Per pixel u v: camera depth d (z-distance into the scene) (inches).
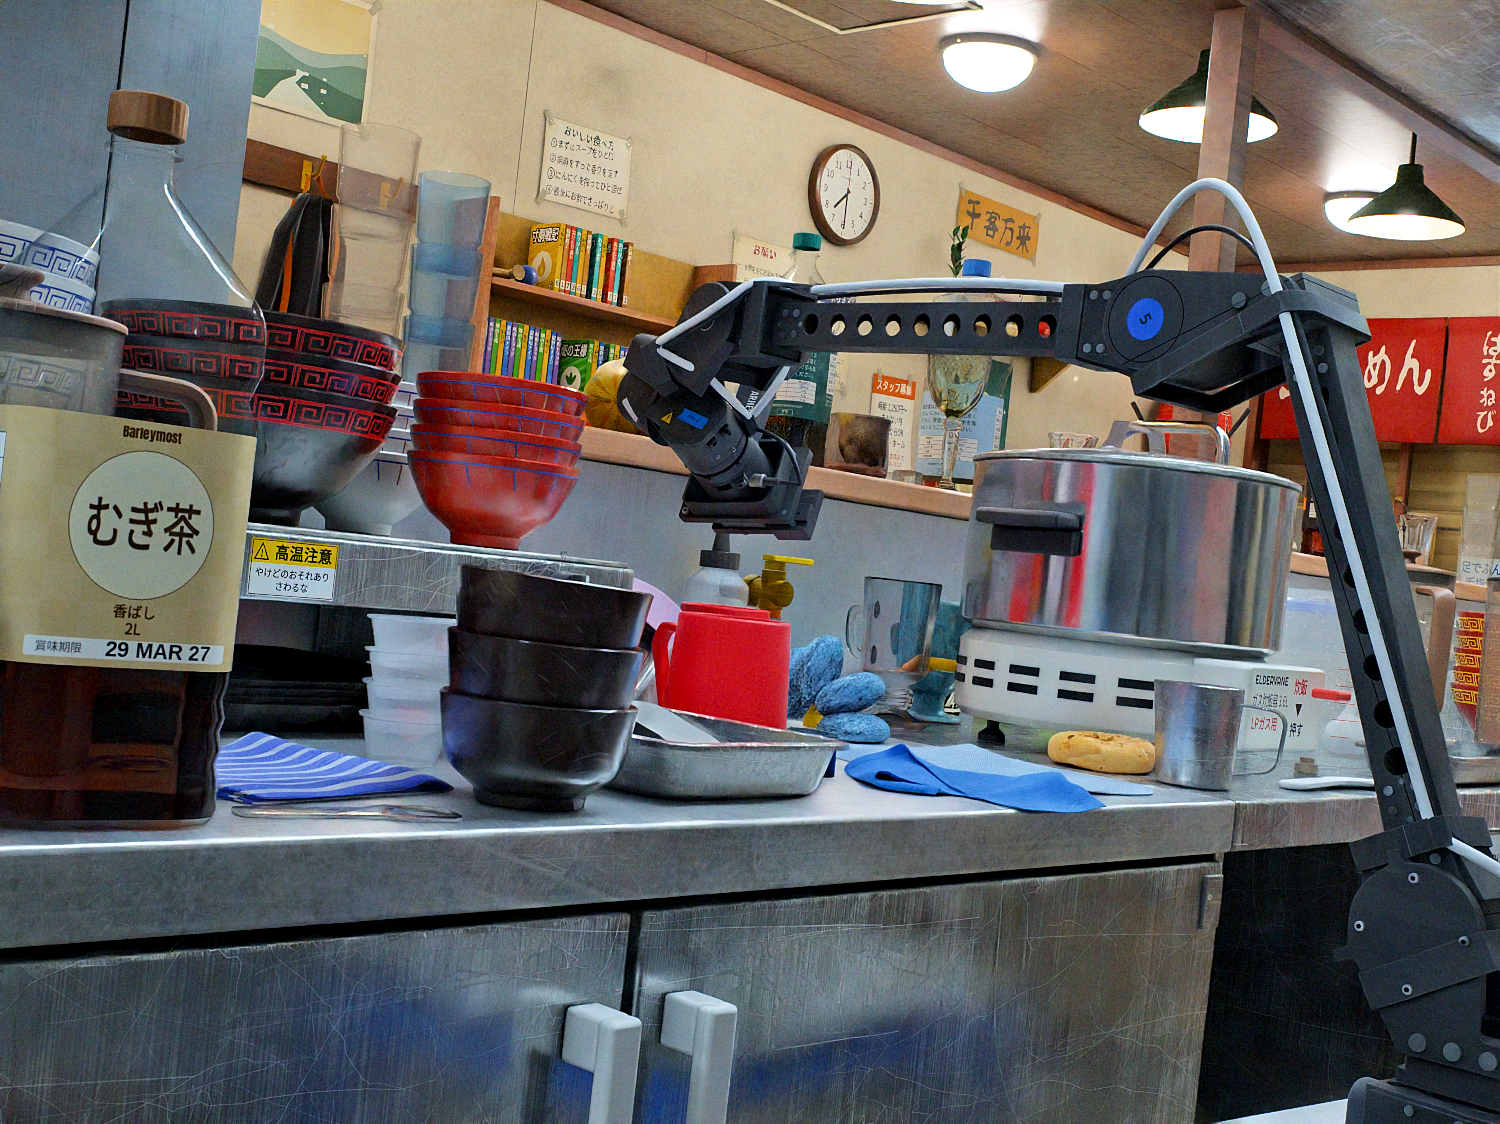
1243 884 71.22
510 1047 34.02
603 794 39.71
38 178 50.29
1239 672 60.69
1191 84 131.51
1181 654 62.16
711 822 37.44
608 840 35.28
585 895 34.95
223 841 29.18
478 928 33.28
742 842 38.08
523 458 48.64
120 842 27.93
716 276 193.58
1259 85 185.07
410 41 167.57
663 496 68.72
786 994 39.66
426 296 171.12
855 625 77.53
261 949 29.95
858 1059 41.68
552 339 175.82
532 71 178.19
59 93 50.53
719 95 197.04
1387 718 40.58
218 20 53.88
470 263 170.28
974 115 209.10
